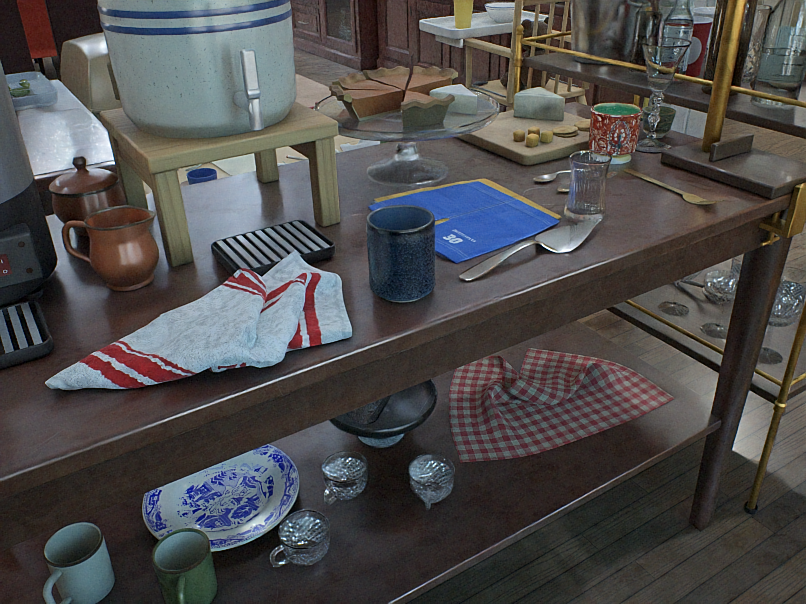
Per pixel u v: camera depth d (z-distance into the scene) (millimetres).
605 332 2273
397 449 1383
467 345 931
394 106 1183
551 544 1555
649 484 1701
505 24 2661
